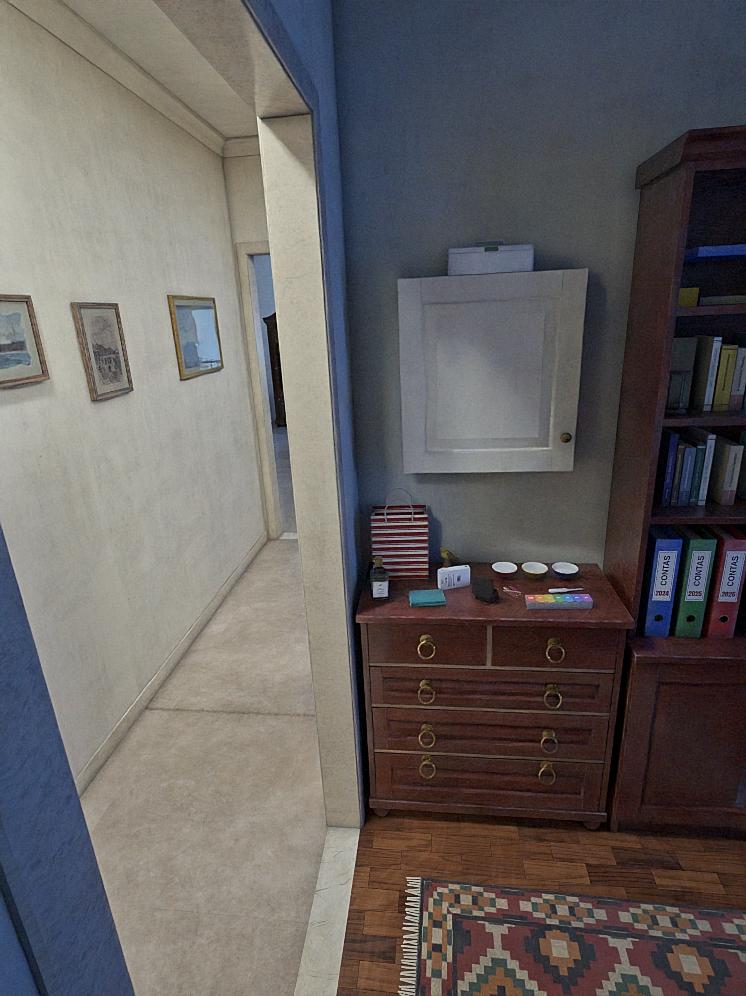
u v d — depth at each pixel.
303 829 1.988
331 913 1.704
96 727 2.288
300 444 1.528
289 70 1.053
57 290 2.073
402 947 1.604
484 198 1.666
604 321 1.741
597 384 1.805
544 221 1.668
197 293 3.302
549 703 1.768
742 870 1.773
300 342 1.436
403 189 1.683
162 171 2.887
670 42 1.494
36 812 0.367
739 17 1.460
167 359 2.924
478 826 1.967
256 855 1.900
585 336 1.761
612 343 1.759
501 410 1.702
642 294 1.586
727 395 1.568
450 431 1.741
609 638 1.667
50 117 2.043
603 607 1.691
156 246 2.818
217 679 2.843
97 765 2.277
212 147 3.519
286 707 2.614
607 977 1.502
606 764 1.823
